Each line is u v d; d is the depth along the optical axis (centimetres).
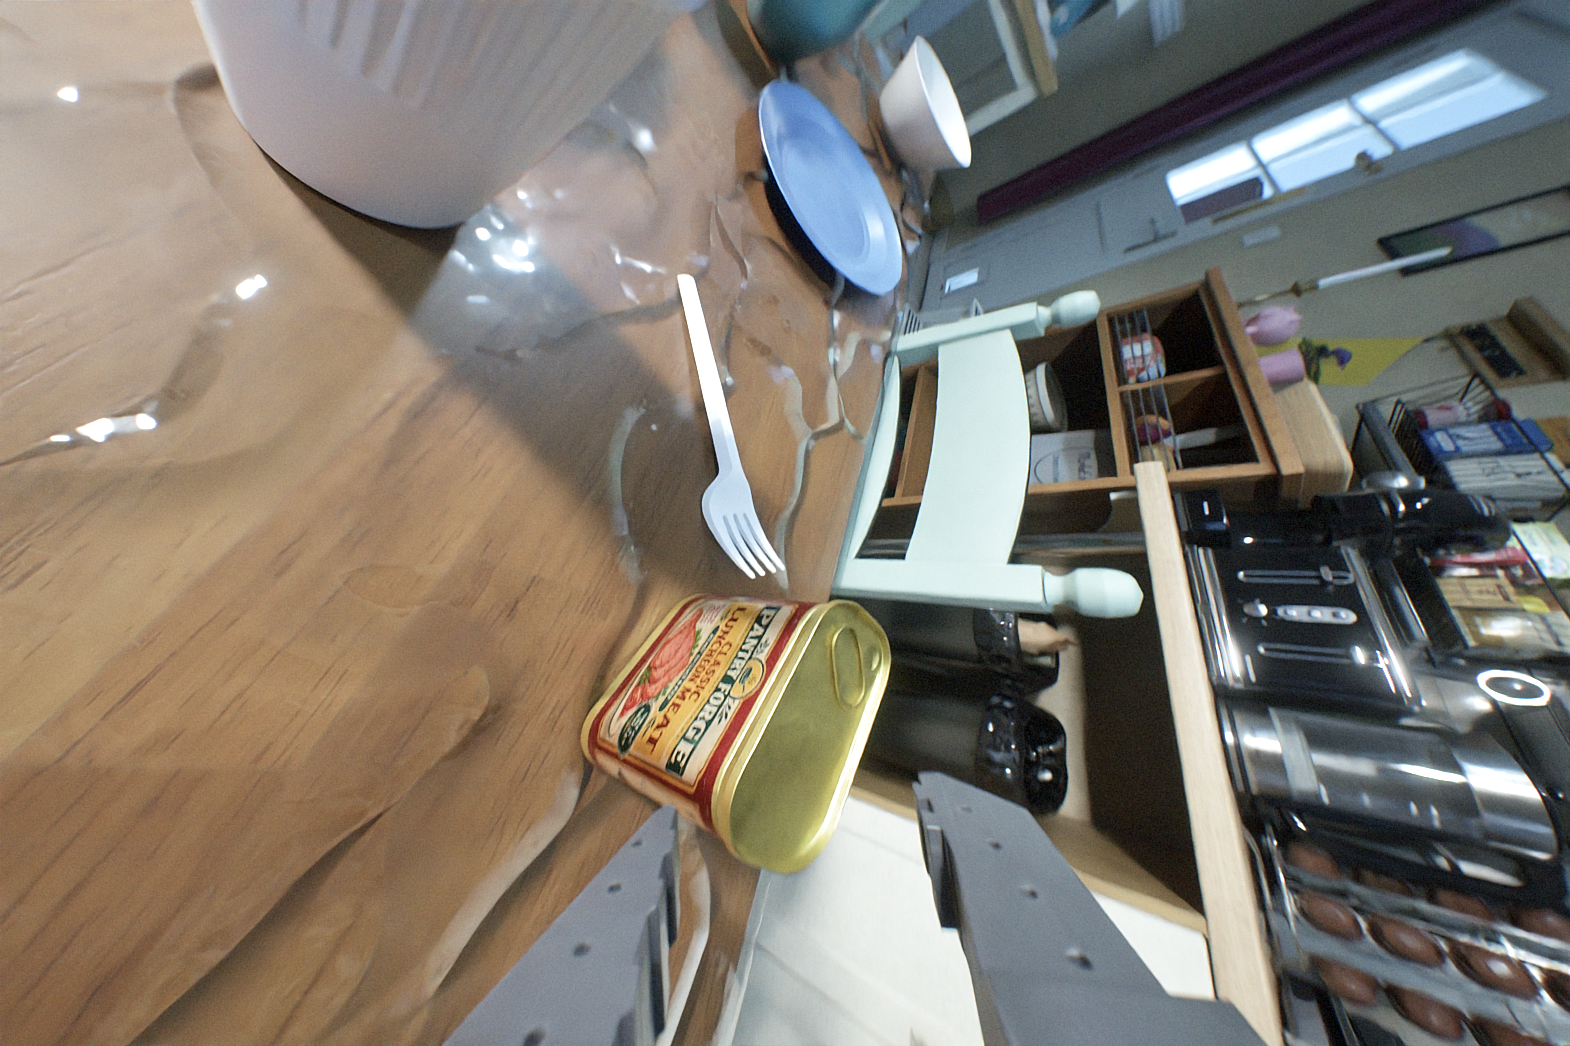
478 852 14.9
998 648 88.2
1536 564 71.1
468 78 10.2
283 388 13.4
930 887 66.1
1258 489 88.1
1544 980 44.9
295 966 11.7
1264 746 60.2
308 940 12.0
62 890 9.7
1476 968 45.8
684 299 25.3
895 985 62.1
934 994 59.5
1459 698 82.5
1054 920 5.2
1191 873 71.6
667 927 6.8
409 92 10.5
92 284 11.2
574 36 9.7
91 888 9.9
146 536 11.2
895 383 55.0
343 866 12.6
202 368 12.3
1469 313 115.9
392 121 11.3
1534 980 45.1
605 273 22.2
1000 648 88.0
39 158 11.0
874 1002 62.0
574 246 21.2
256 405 12.9
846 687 17.0
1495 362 105.8
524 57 10.0
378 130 11.6
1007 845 6.6
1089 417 157.1
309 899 12.1
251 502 12.5
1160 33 219.9
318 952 12.1
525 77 10.5
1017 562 117.0
